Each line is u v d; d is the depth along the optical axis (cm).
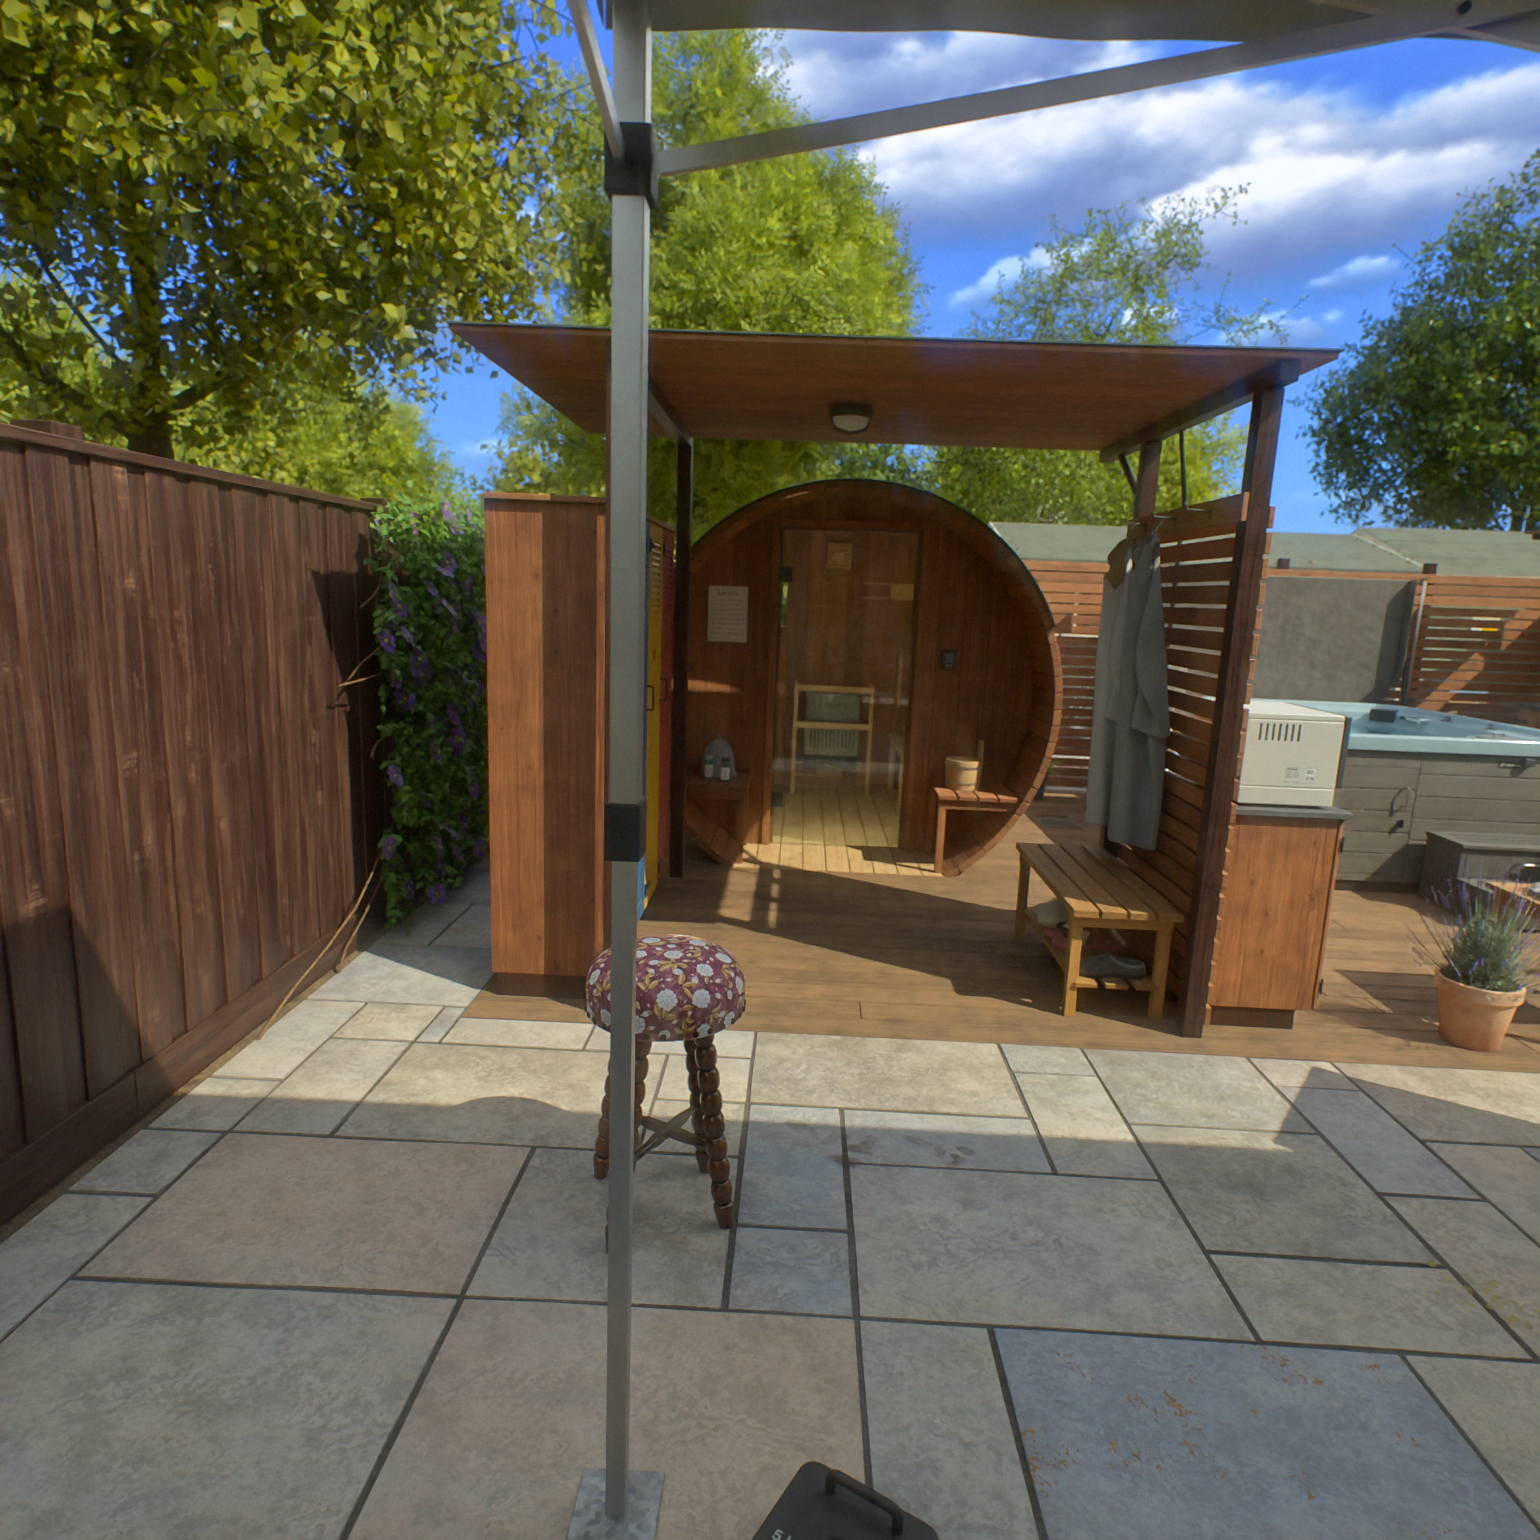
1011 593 551.7
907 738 577.8
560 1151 261.4
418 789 422.9
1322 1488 170.7
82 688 241.0
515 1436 174.1
